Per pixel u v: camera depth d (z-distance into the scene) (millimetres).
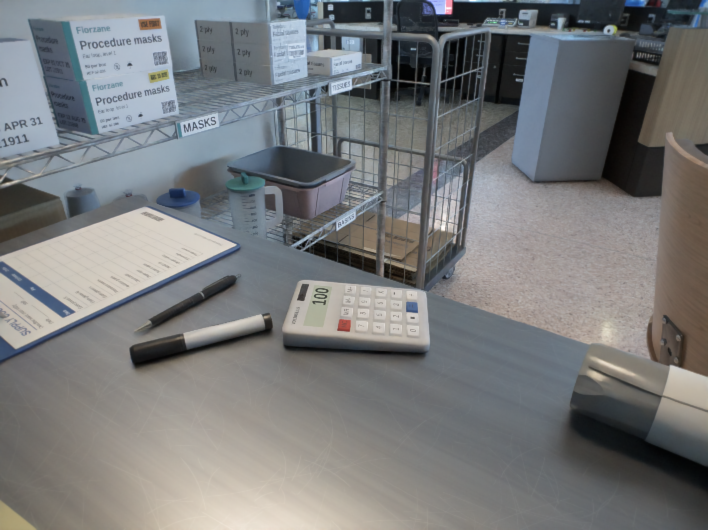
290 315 512
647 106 3079
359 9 5974
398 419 418
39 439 399
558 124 3278
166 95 937
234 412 424
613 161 3447
